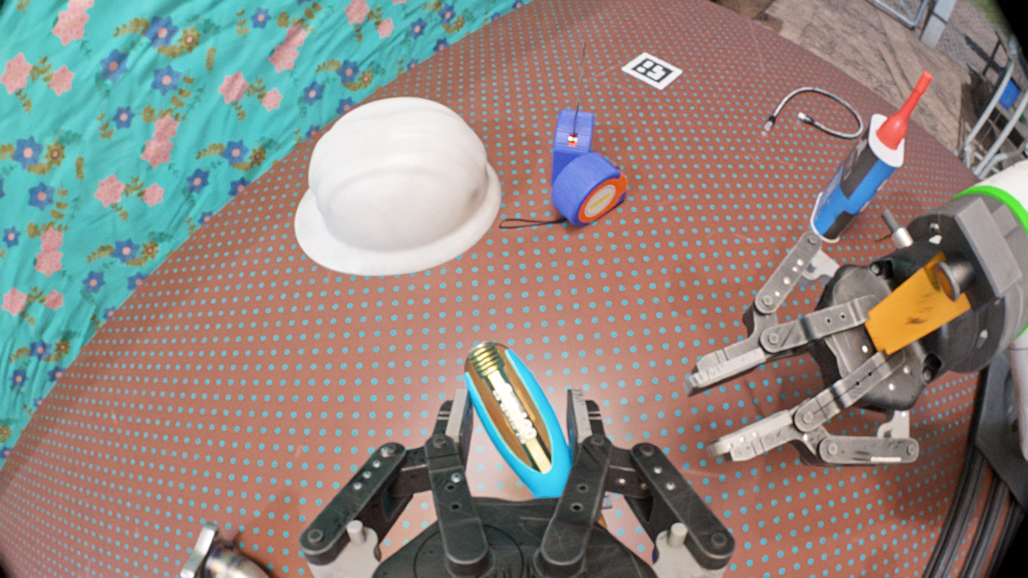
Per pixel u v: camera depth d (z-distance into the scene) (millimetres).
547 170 597
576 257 528
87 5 279
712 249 525
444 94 691
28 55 247
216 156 549
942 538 303
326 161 467
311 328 501
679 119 641
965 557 283
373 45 643
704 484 395
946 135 1734
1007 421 321
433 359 477
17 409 413
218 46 451
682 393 442
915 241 181
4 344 367
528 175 594
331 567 115
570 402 191
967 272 105
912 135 633
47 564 331
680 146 612
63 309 446
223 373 477
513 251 537
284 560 375
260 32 485
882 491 360
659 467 145
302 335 497
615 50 738
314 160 477
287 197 604
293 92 588
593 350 472
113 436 436
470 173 492
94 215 432
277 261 551
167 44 394
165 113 447
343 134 460
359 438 438
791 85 691
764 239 528
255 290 531
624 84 686
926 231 182
